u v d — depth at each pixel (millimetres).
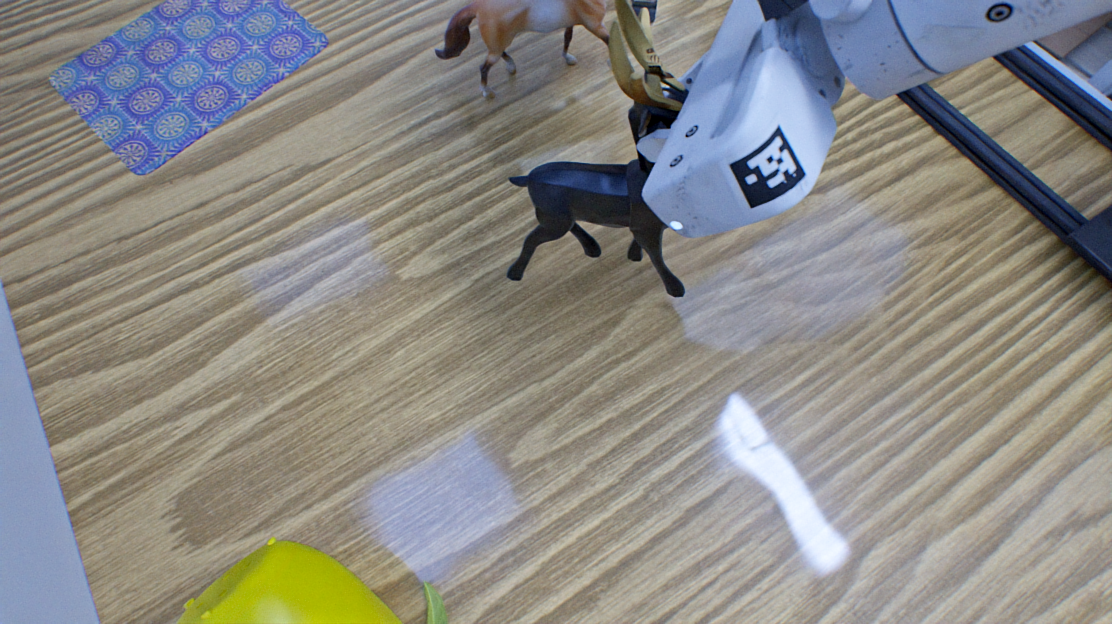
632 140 663
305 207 641
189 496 526
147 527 517
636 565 493
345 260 614
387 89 703
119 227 639
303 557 398
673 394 548
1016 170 611
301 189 651
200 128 686
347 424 547
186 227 636
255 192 651
